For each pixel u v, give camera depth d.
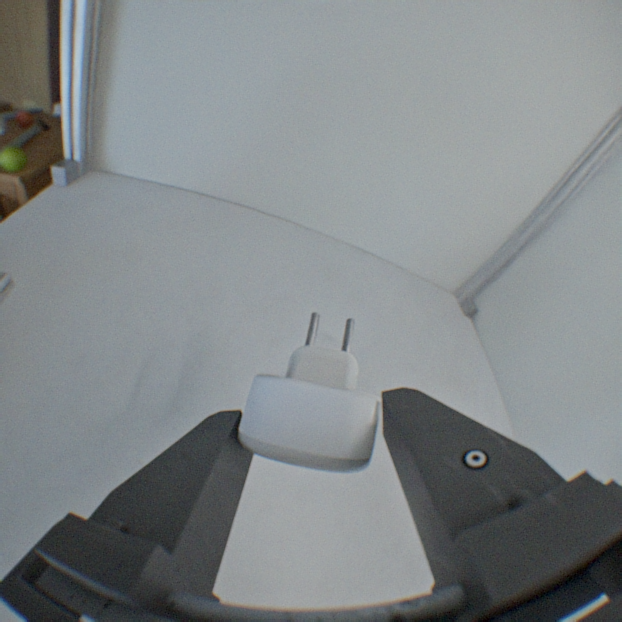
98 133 0.258
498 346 0.482
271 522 0.147
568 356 0.300
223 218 0.372
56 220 0.213
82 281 0.196
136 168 0.328
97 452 0.120
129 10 0.132
